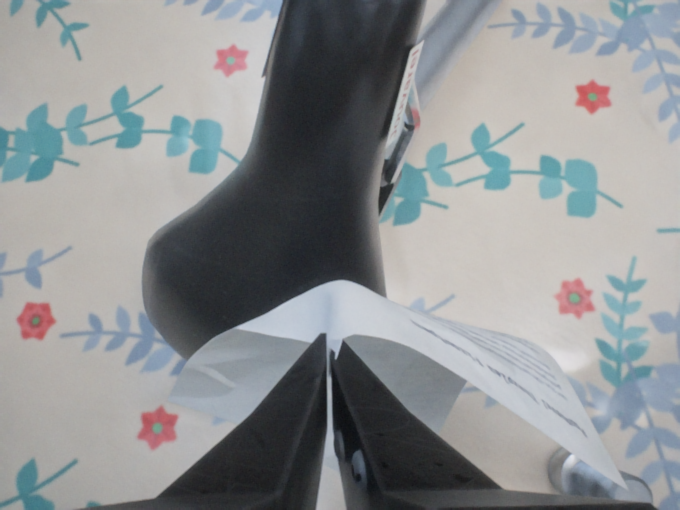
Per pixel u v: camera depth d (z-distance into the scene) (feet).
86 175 1.146
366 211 0.640
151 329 1.067
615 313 1.039
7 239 1.121
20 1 1.251
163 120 1.169
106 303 1.082
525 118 1.138
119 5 1.239
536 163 1.114
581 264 1.063
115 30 1.224
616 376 1.013
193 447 1.013
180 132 1.161
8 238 1.121
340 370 0.341
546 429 0.513
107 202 1.131
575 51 1.168
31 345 1.068
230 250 0.755
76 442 1.023
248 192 0.669
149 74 1.195
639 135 1.119
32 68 1.210
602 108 1.136
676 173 1.098
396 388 0.836
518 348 0.666
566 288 1.054
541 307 1.047
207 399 0.888
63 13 1.240
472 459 0.990
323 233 0.648
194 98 1.178
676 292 1.044
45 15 1.240
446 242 1.084
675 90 1.139
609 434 0.990
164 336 0.958
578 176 1.104
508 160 1.118
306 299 0.485
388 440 0.264
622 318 1.037
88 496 1.001
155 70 1.197
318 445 0.335
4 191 1.145
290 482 0.246
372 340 0.738
